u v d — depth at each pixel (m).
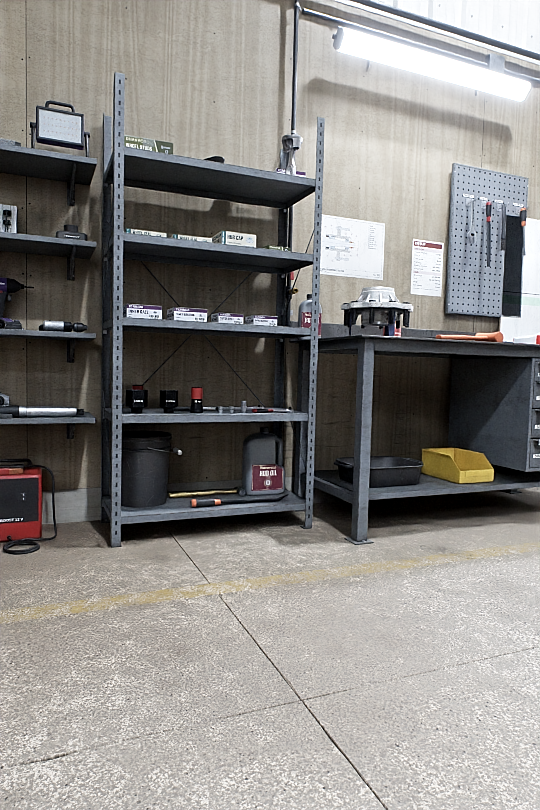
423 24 3.071
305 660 1.392
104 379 2.537
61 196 2.436
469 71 3.012
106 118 2.463
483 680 1.322
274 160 2.799
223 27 2.654
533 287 3.461
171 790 0.954
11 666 1.329
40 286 2.429
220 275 2.734
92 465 2.566
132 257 2.528
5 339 2.391
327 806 0.928
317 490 3.026
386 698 1.239
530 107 3.403
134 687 1.256
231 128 2.703
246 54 2.706
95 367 2.540
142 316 2.258
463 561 2.156
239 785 0.970
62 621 1.568
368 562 2.116
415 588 1.874
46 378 2.465
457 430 3.128
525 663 1.405
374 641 1.499
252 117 2.740
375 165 3.021
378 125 3.011
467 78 3.036
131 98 2.518
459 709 1.206
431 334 3.201
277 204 2.776
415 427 3.243
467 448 3.056
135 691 1.241
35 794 0.938
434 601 1.772
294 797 0.946
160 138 2.579
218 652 1.420
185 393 2.708
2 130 2.332
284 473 2.715
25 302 2.411
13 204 2.367
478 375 2.979
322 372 2.986
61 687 1.249
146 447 2.342
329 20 2.859
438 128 3.159
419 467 2.628
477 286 3.294
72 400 2.513
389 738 1.105
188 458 2.737
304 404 2.847
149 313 2.268
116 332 2.159
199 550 2.203
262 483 2.654
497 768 1.028
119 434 2.191
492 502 3.160
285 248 2.557
